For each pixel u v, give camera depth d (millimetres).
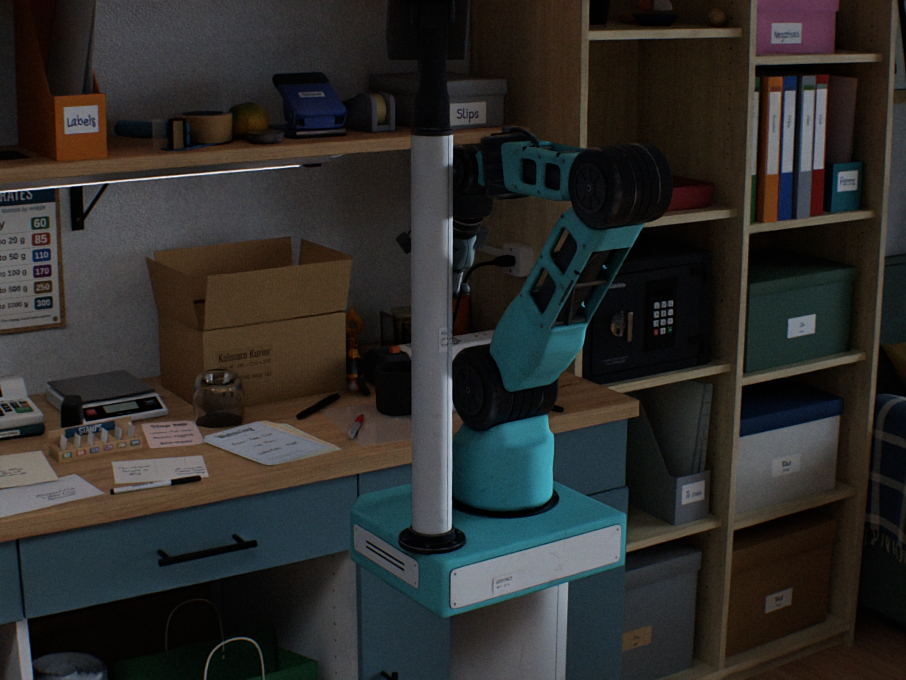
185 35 2790
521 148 1923
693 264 3116
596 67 3295
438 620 2592
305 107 2701
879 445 3510
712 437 3278
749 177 3105
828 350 3409
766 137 3146
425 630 2581
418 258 1847
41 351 2748
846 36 3382
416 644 2576
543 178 1892
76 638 2816
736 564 3351
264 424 2570
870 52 3326
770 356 3301
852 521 3534
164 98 2791
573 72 2836
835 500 3482
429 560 1901
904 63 3804
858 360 3433
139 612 2896
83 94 2493
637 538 3167
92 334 2798
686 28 2998
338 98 2752
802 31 3222
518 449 2024
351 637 2524
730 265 3168
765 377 3270
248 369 2666
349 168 3036
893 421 3474
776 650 3438
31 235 2689
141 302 2841
